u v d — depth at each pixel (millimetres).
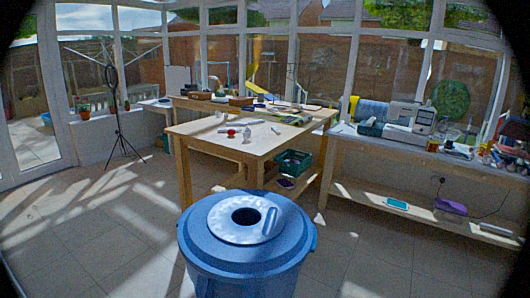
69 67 6698
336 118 5548
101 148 3190
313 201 2517
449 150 1756
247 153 1311
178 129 1643
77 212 2145
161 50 7742
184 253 869
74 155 2990
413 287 1539
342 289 1542
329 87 7364
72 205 2239
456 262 1730
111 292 1424
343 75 7022
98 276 1523
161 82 8249
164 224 2083
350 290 1534
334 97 7381
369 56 6469
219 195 1191
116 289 1449
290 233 956
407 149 1755
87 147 3018
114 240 1857
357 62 6682
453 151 1741
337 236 2029
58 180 2666
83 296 1366
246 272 803
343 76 7030
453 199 2175
